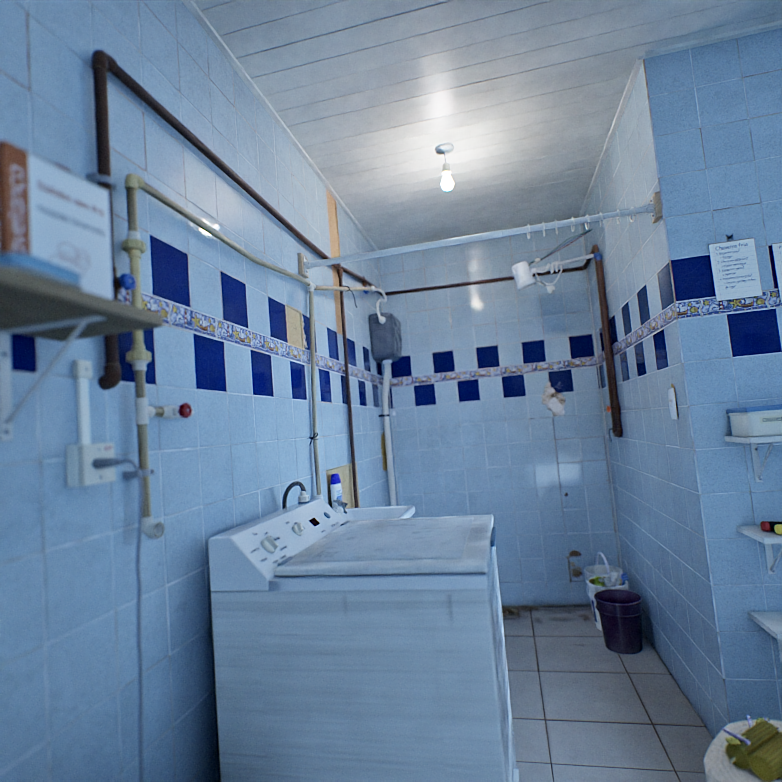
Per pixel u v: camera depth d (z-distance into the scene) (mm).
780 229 1694
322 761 1080
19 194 706
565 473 3255
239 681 1135
